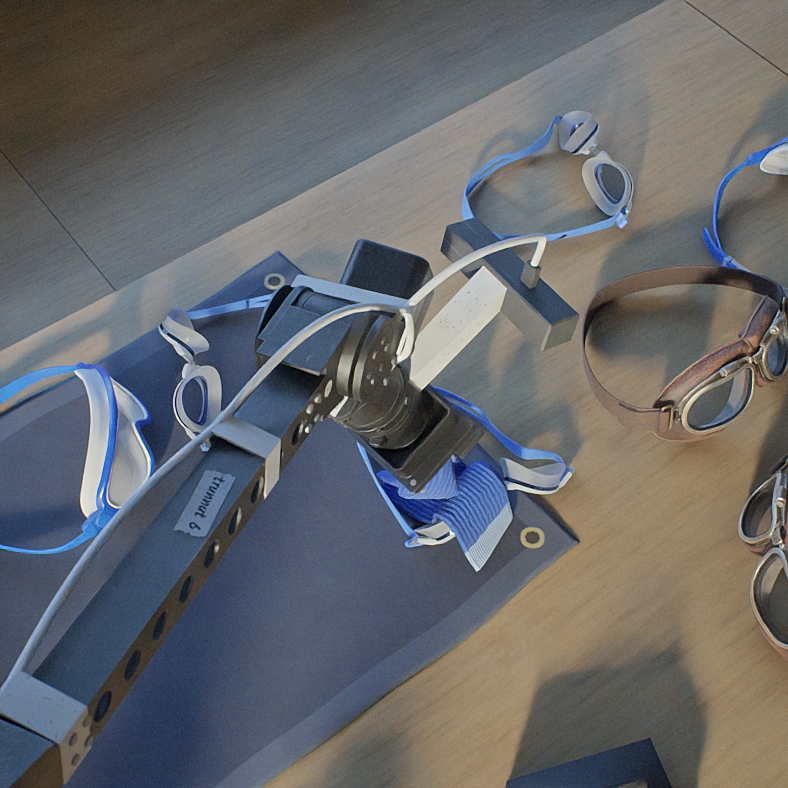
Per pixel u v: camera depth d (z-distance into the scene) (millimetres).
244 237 1394
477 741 1073
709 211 1416
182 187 2297
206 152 2347
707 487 1214
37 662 1112
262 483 751
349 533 1184
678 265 1371
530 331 935
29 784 574
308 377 797
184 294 1348
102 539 669
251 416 766
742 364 1195
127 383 1281
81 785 1051
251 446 744
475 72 2471
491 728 1079
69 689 613
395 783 1053
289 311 821
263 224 1405
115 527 677
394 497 1201
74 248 2214
